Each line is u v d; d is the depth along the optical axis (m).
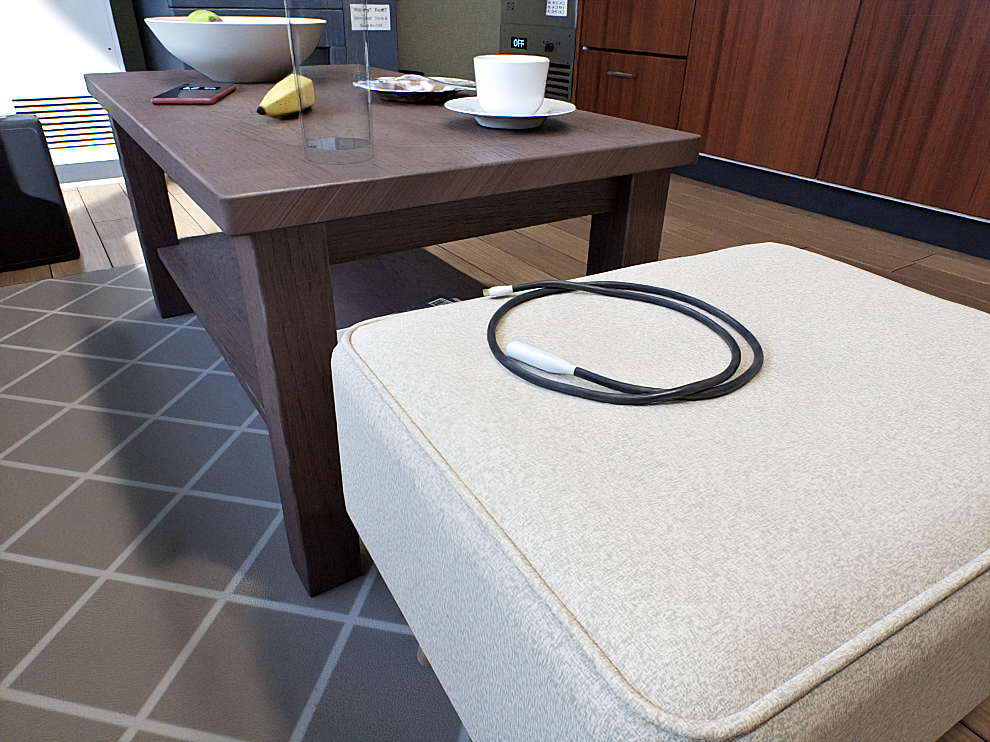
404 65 2.826
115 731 0.559
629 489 0.312
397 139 0.646
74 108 2.026
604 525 0.292
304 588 0.697
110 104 0.868
